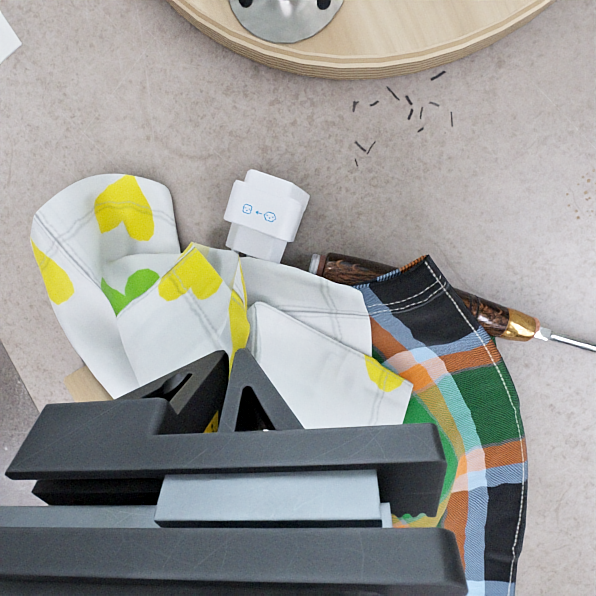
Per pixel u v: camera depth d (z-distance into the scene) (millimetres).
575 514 224
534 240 205
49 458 76
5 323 244
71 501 85
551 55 192
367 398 197
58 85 219
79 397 208
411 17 176
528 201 203
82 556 61
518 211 204
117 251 227
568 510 224
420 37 177
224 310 160
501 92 197
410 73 196
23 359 247
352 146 208
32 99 222
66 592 61
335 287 178
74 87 219
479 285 211
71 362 243
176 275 184
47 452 78
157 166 220
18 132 226
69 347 242
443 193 206
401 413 201
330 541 57
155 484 79
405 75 200
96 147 222
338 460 66
